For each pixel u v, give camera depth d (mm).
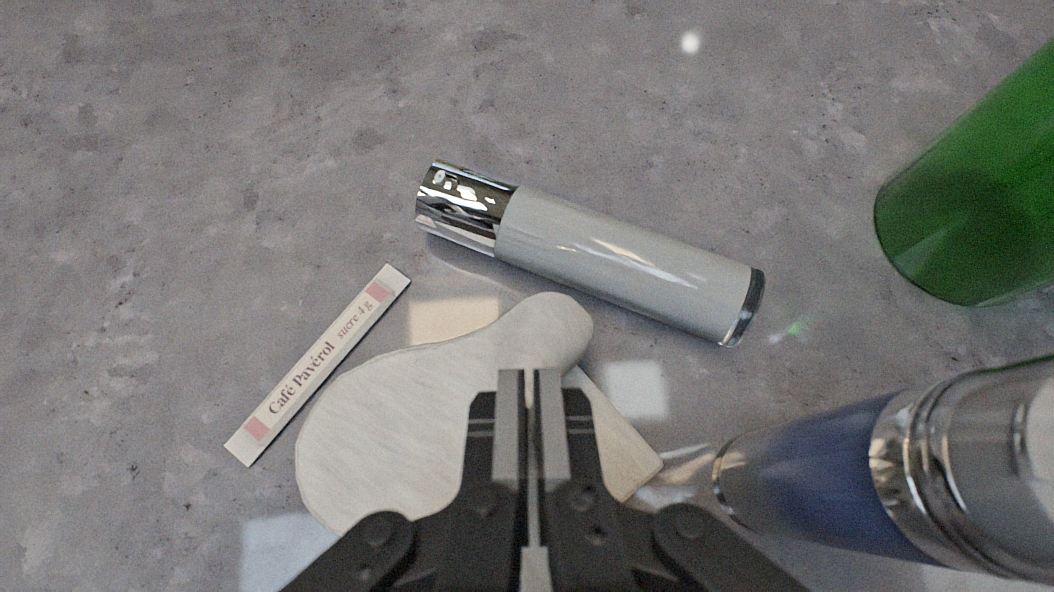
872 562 212
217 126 280
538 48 294
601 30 297
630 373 237
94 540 217
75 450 228
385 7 304
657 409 231
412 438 224
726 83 285
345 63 292
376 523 99
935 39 293
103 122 281
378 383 234
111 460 227
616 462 217
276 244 258
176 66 292
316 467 222
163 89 287
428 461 220
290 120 280
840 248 254
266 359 240
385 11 303
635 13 301
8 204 266
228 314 247
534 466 145
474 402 135
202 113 282
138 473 225
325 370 233
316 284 251
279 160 273
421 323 245
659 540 95
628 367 237
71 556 215
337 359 235
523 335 176
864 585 209
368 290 243
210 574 213
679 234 258
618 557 93
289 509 220
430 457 220
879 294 247
